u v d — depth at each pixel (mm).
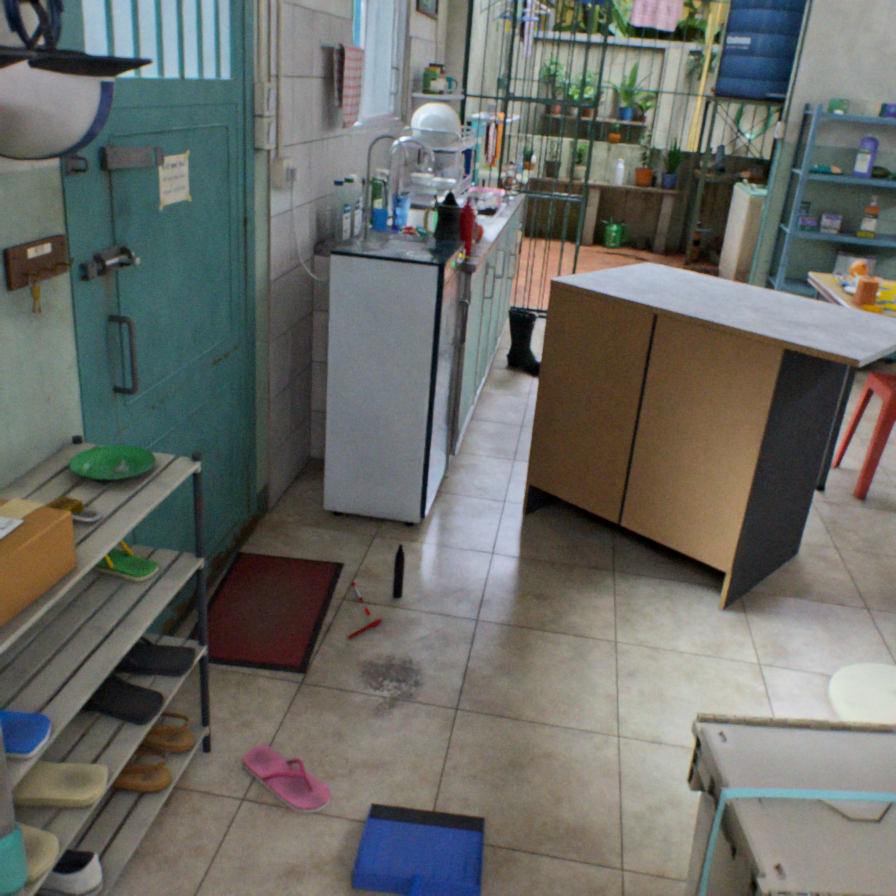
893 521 3411
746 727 1552
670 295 2768
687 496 2692
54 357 1662
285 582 2643
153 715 1657
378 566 2790
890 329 2584
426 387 2823
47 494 1534
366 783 1942
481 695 2250
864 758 1503
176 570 1741
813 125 4828
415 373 2811
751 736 1531
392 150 3841
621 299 2690
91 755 1561
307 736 2062
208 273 2321
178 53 2014
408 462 2932
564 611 2640
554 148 8631
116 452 1682
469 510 3201
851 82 5026
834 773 1463
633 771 2044
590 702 2260
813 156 5199
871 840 1335
